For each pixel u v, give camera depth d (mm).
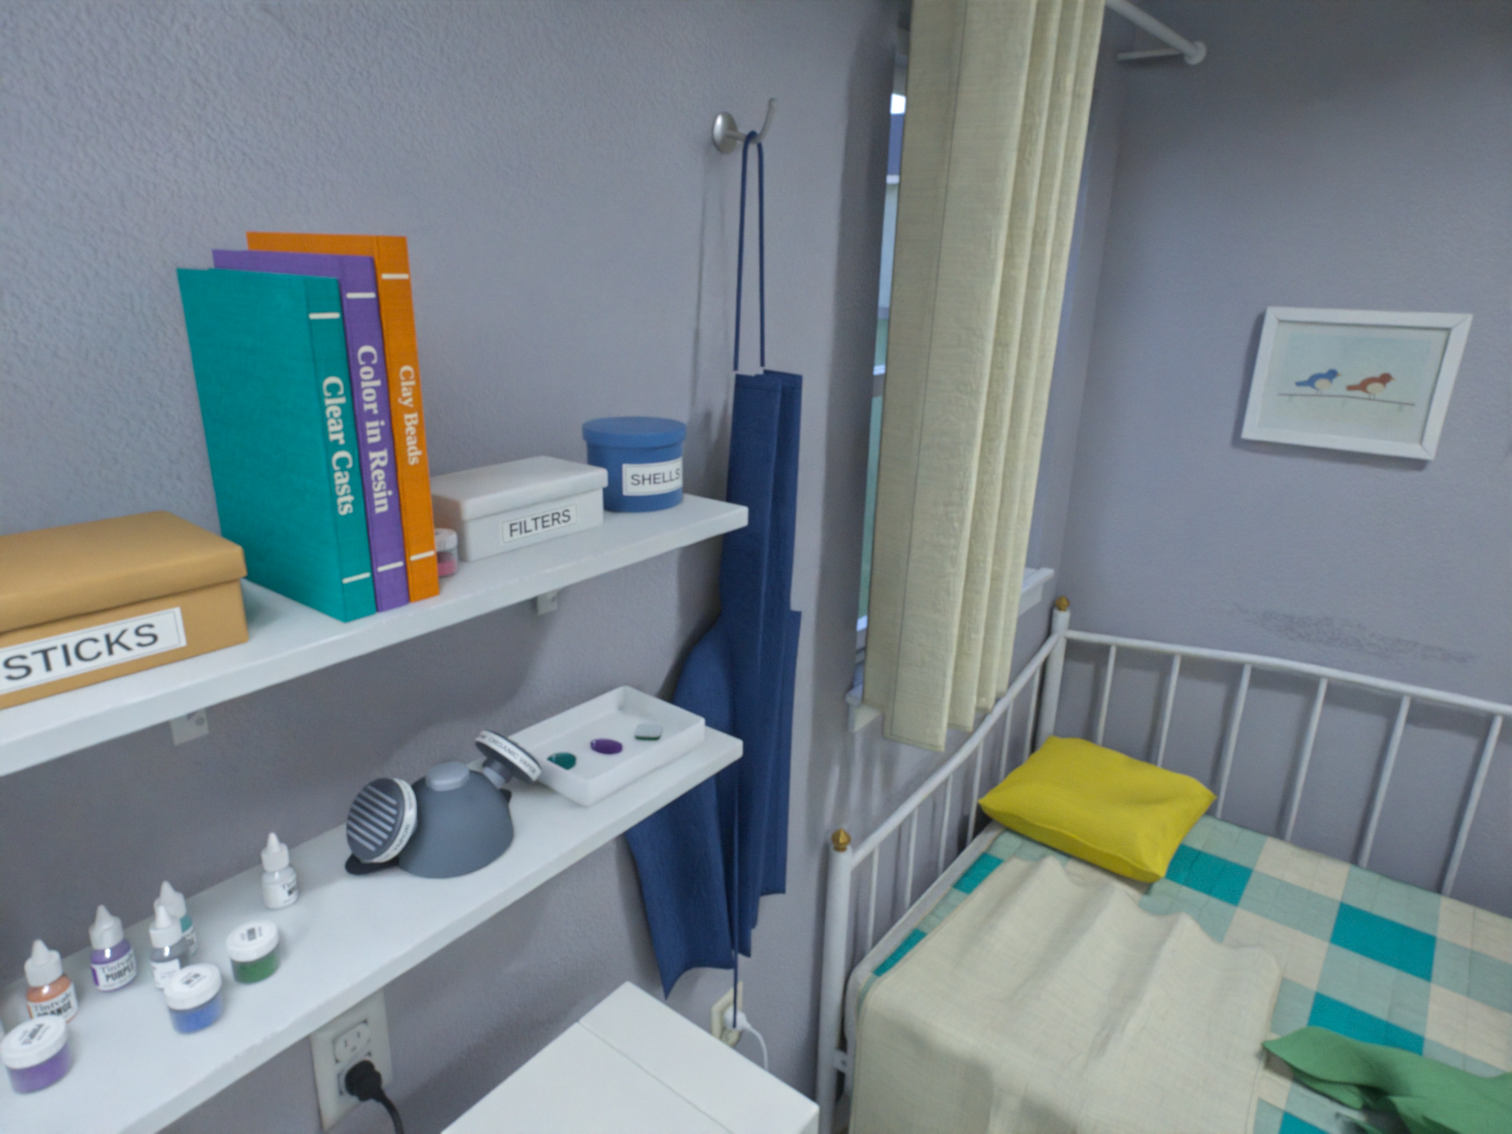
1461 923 1798
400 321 586
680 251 1019
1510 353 1692
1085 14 1237
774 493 1132
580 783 841
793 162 1141
